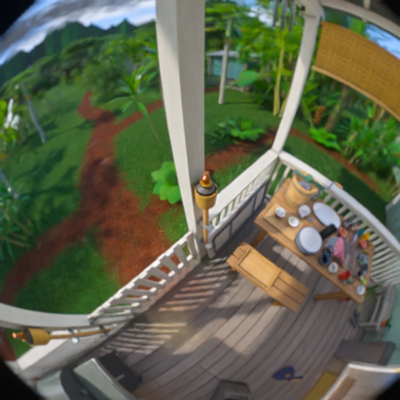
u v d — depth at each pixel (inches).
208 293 62.93
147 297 53.43
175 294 62.03
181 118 16.60
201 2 6.52
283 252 74.57
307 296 58.99
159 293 61.78
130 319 51.02
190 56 11.28
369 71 16.81
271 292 48.20
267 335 49.28
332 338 41.17
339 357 29.20
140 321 52.40
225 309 58.30
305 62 31.49
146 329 50.33
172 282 65.46
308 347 41.53
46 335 9.83
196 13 7.49
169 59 11.32
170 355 43.38
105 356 30.98
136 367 36.54
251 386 31.88
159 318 54.43
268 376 34.72
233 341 48.62
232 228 71.99
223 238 69.61
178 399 26.60
